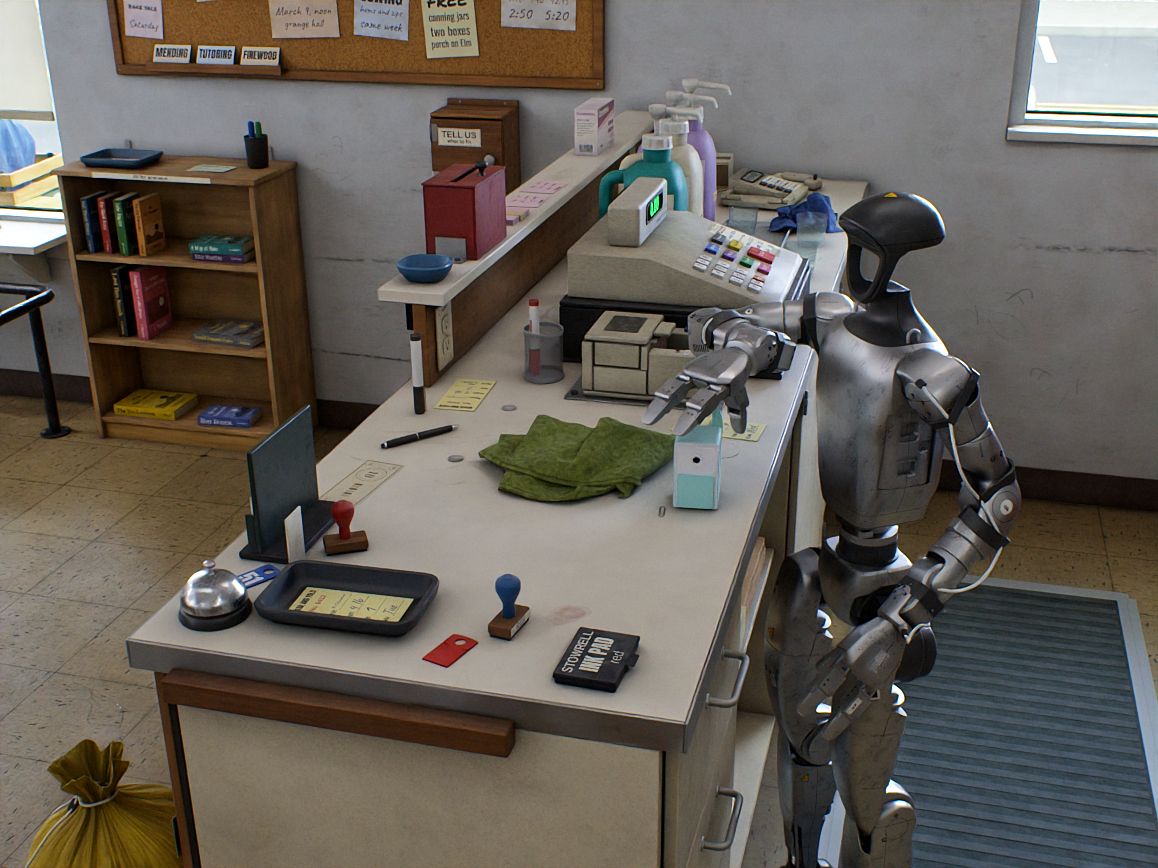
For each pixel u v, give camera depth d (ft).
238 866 5.475
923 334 6.170
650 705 4.718
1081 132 11.644
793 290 7.954
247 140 13.292
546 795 4.905
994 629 10.839
